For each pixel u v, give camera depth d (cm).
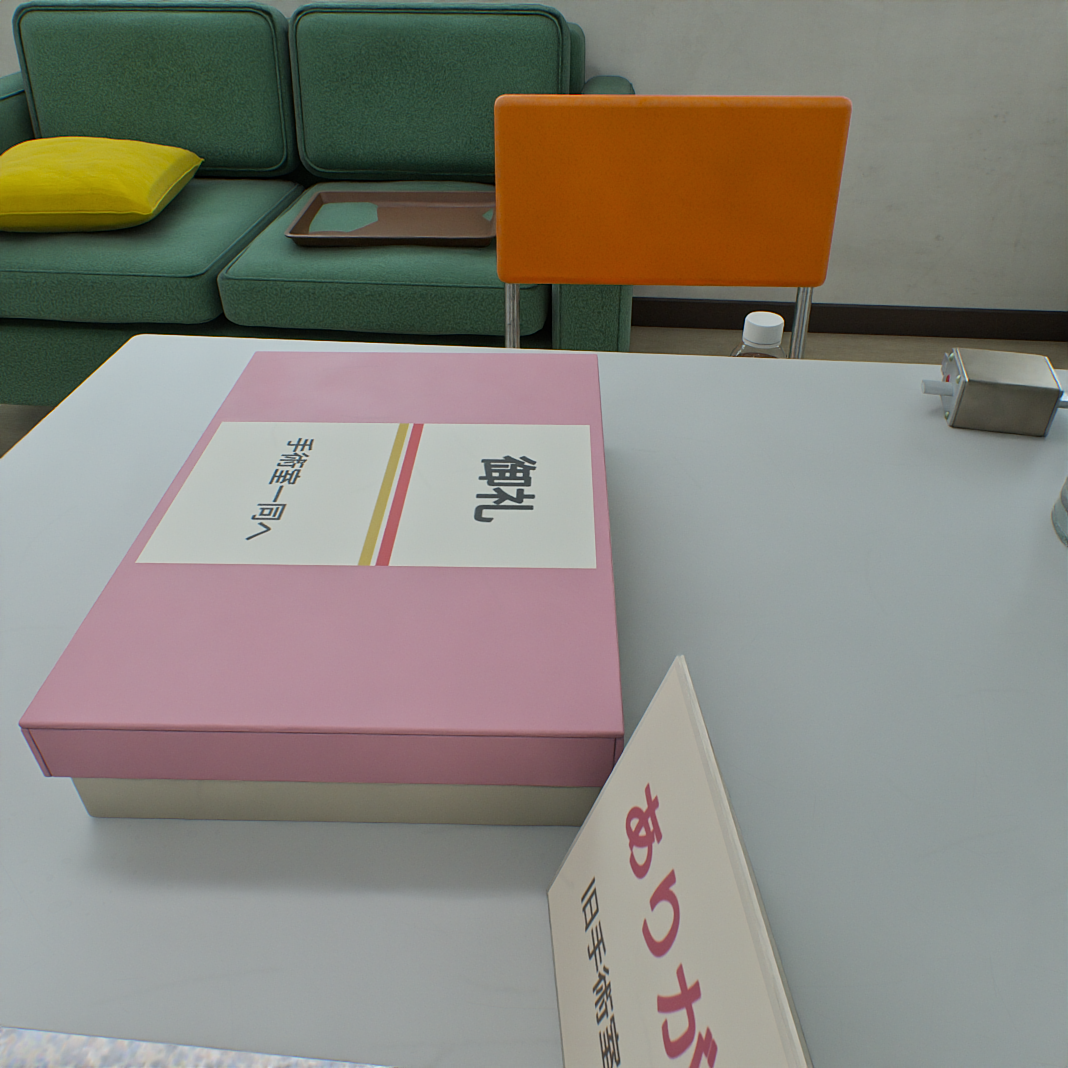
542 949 25.4
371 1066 22.8
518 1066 22.9
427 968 25.0
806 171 95.5
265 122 177.6
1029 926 26.0
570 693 26.6
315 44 170.2
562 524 33.4
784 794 29.7
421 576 31.0
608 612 29.5
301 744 26.0
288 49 176.0
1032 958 25.2
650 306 224.6
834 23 185.1
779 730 31.9
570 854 25.5
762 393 52.5
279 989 24.5
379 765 26.4
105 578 38.9
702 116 93.4
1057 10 180.2
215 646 28.2
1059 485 44.5
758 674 34.1
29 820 28.9
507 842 28.2
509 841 28.3
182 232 157.0
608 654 27.9
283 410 40.6
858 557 39.9
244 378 43.2
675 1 185.5
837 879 27.2
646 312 225.6
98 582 38.6
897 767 30.6
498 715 25.9
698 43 189.6
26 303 150.2
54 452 47.3
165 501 34.7
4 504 43.4
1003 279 212.9
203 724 25.7
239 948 25.5
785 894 26.8
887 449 47.3
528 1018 23.9
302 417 40.1
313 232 155.8
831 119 93.0
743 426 49.3
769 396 52.2
